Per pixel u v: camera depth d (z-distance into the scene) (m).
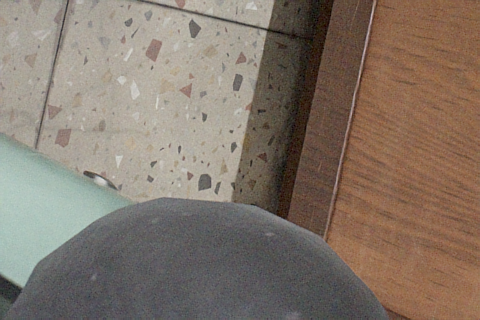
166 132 1.038
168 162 1.044
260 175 1.119
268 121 1.118
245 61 1.089
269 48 1.107
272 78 1.114
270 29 1.105
